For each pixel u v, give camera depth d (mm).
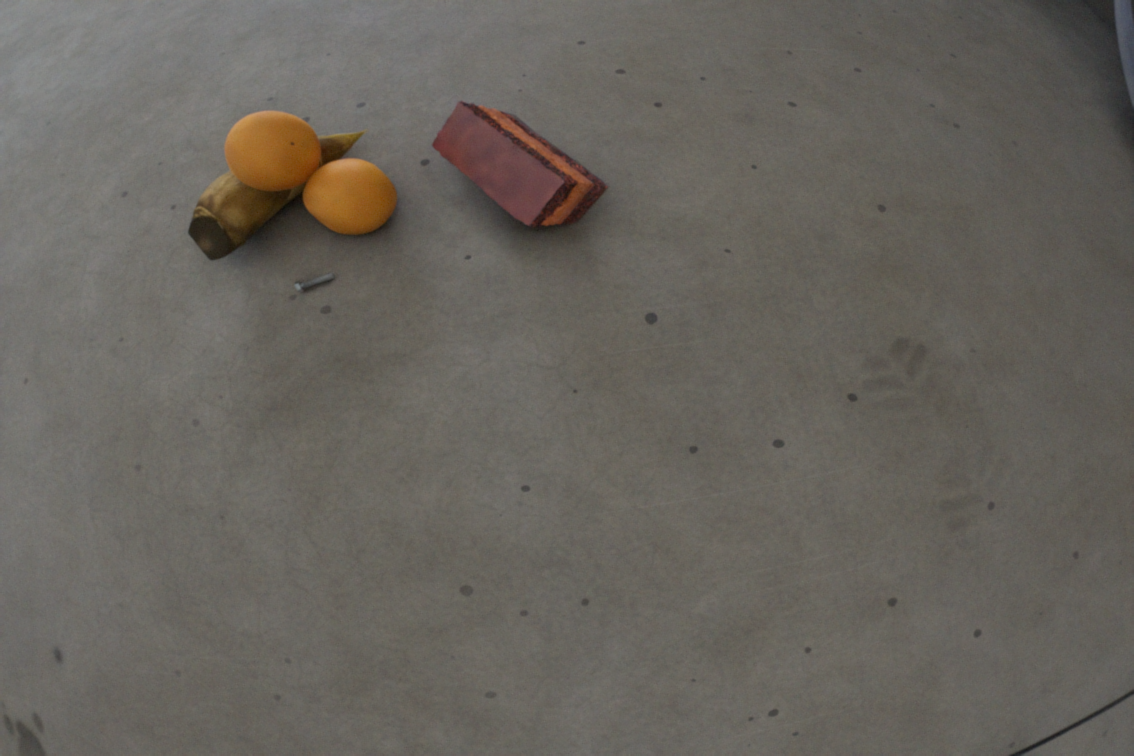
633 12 460
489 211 392
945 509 334
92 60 464
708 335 367
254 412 350
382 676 303
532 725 295
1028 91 453
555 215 342
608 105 422
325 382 356
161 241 387
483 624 314
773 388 357
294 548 325
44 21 508
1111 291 384
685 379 358
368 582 320
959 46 468
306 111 423
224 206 326
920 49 461
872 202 399
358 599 317
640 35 449
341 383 356
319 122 418
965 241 392
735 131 416
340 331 366
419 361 360
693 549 329
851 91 435
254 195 341
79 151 420
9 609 298
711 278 378
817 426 350
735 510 335
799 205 397
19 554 312
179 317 369
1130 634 298
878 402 355
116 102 438
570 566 326
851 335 368
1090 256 393
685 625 315
